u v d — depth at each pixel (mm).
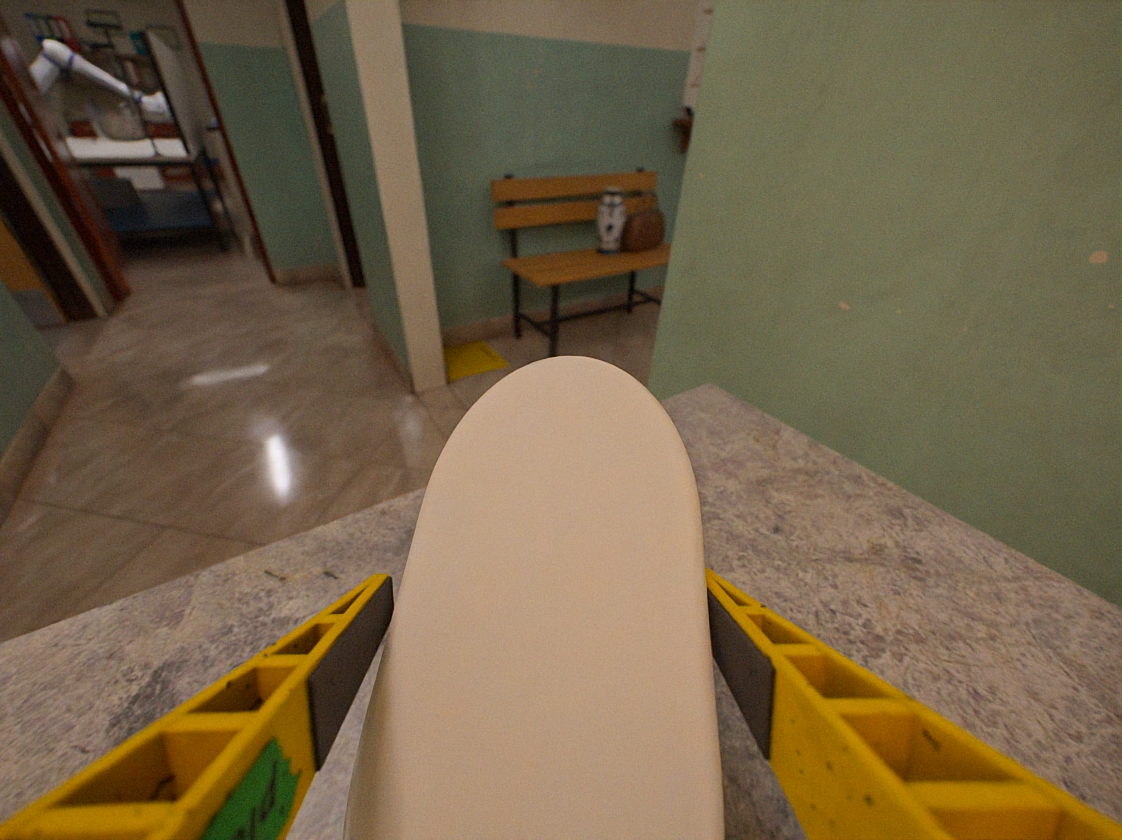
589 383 140
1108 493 265
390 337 2162
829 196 346
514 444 132
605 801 87
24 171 2237
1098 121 232
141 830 51
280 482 1524
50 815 52
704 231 452
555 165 2229
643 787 87
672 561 108
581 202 2320
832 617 215
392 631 110
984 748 60
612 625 103
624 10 2036
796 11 332
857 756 59
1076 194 244
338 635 89
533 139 2113
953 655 201
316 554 239
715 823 83
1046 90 244
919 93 287
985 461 309
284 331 2530
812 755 68
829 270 361
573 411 135
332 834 148
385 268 1821
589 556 112
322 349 2355
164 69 3208
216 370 2149
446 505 125
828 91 329
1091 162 237
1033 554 301
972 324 295
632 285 2749
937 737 64
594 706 95
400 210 1614
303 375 2126
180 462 1599
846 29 310
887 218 319
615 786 88
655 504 116
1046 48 240
